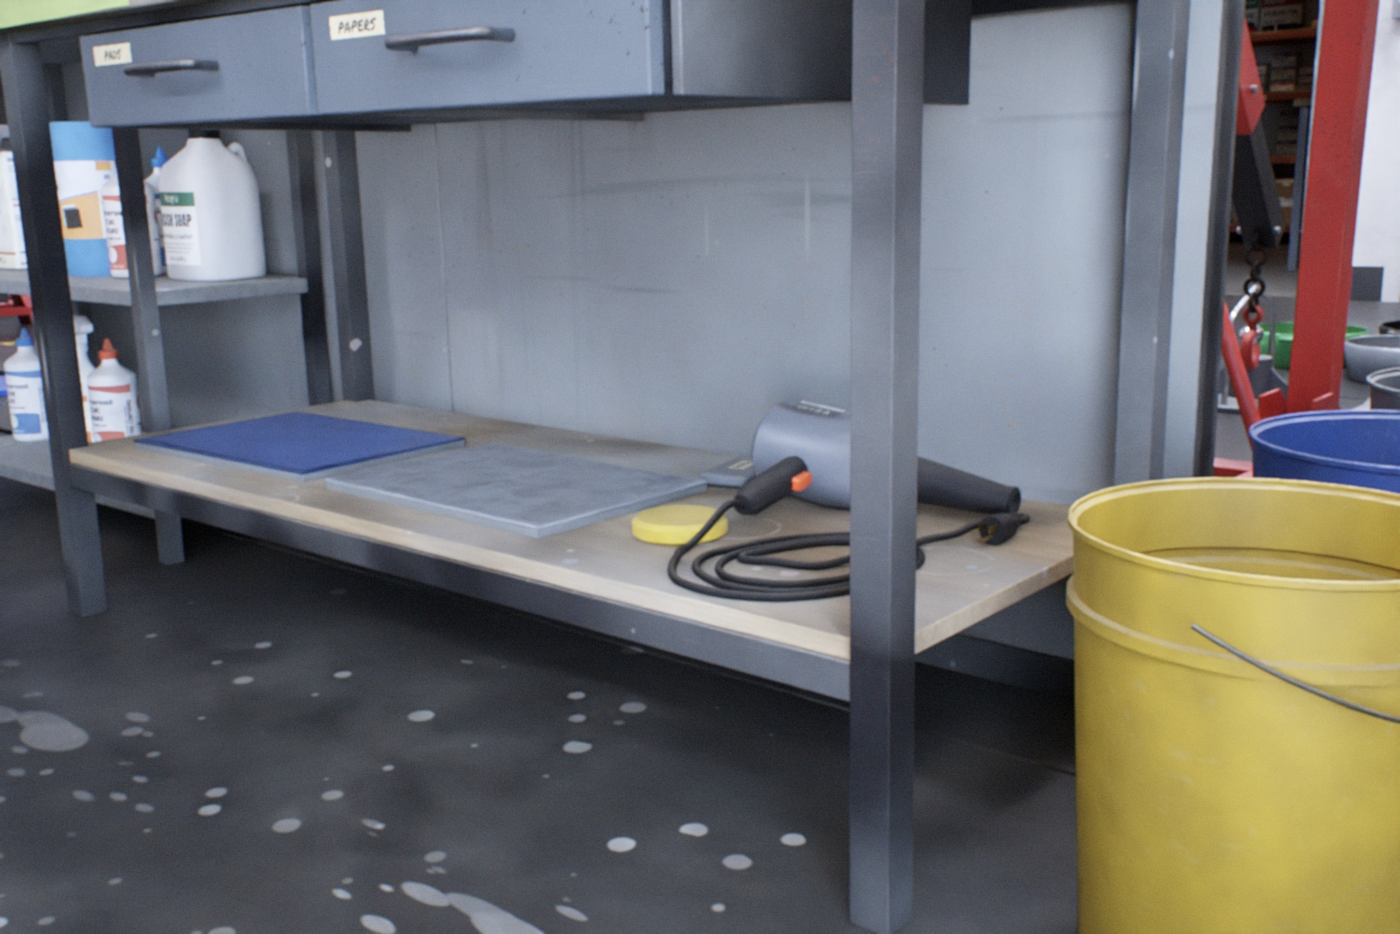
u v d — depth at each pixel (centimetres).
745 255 189.1
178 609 211.1
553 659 186.1
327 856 134.1
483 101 131.4
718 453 191.7
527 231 216.2
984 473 170.9
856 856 118.7
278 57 151.1
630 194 200.9
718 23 121.4
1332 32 204.5
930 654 180.9
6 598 218.7
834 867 129.9
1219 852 97.9
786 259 184.8
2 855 136.2
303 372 262.6
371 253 242.7
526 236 216.5
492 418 222.2
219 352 280.5
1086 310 158.6
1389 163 592.3
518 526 151.2
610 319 207.9
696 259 194.9
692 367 198.9
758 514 157.9
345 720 167.0
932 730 160.5
